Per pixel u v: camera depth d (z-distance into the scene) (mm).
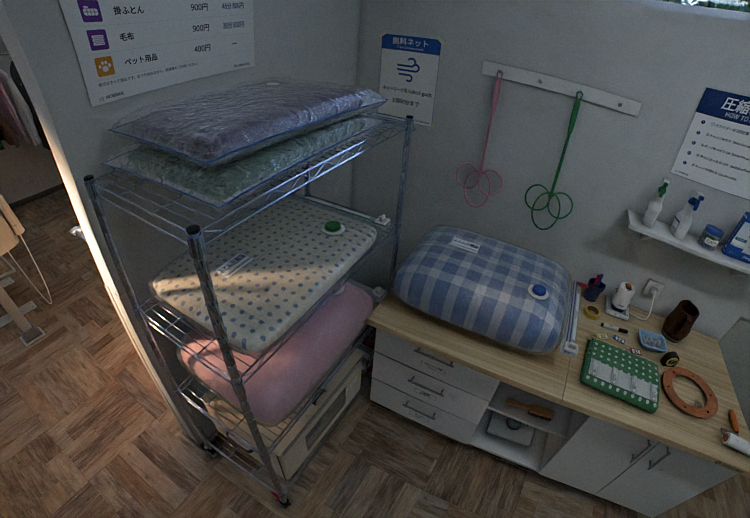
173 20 844
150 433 1662
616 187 1446
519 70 1396
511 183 1689
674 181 1298
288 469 1366
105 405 1736
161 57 863
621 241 1548
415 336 1420
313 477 1616
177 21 855
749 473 961
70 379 1821
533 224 1737
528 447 1695
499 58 1418
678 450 1115
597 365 1272
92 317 2233
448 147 1750
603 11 1125
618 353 1334
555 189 1597
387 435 1835
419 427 1884
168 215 1105
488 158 1682
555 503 1537
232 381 836
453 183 1836
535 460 1635
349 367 1608
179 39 886
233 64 1098
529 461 1631
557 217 1612
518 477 1658
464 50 1468
